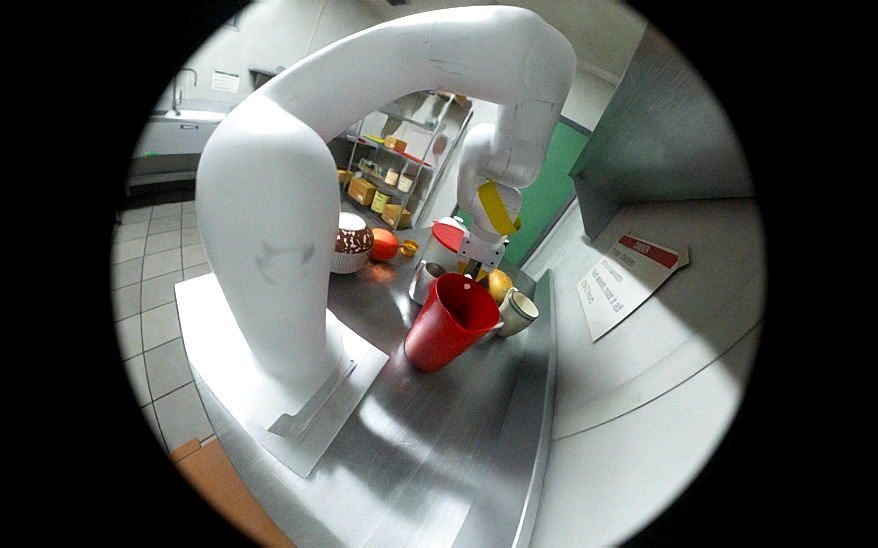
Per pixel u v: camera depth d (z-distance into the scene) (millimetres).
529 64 86
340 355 187
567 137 1346
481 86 111
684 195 188
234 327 143
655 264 217
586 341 287
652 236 263
